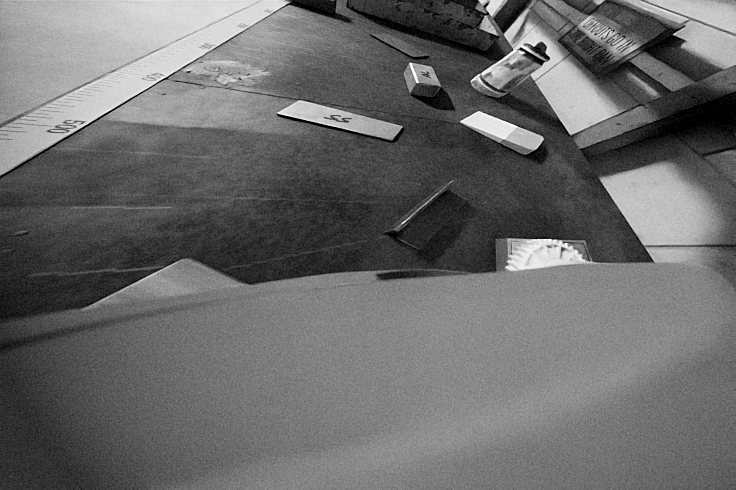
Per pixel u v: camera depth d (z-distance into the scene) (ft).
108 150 0.555
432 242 0.711
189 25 4.225
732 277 1.066
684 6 1.594
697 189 1.257
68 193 0.479
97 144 0.555
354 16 1.655
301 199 0.649
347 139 0.860
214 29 0.988
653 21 1.638
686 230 1.247
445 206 0.810
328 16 1.496
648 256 1.070
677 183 1.339
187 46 0.866
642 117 1.320
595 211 1.152
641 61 1.646
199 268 0.457
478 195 0.921
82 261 0.425
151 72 0.736
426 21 1.892
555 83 2.484
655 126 1.317
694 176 1.284
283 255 0.546
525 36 3.312
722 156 1.214
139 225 0.487
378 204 0.729
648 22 1.668
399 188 0.800
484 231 0.813
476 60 2.012
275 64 0.990
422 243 0.686
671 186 1.359
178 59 0.810
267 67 0.958
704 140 1.293
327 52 1.206
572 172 1.328
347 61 1.220
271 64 0.980
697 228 1.213
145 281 0.419
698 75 1.409
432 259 0.675
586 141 1.588
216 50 0.914
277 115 0.813
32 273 0.395
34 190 0.463
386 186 0.785
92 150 0.543
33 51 2.864
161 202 0.527
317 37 1.269
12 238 0.412
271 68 0.963
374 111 1.028
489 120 1.317
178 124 0.661
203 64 0.842
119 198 0.504
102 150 0.551
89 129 0.570
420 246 0.677
